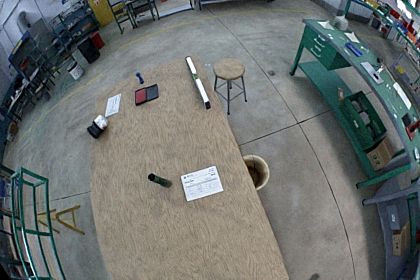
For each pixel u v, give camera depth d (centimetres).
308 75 173.6
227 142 68.0
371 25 345.7
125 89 89.0
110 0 228.0
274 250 46.3
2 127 196.5
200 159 65.4
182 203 57.6
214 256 47.3
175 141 69.9
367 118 122.5
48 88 261.4
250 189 58.4
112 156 68.6
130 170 64.9
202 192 58.5
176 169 64.1
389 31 262.4
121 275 41.3
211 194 58.7
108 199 58.7
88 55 250.1
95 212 55.4
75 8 280.2
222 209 55.8
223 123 72.3
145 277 42.2
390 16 51.8
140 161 66.6
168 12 327.4
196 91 82.1
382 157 97.8
